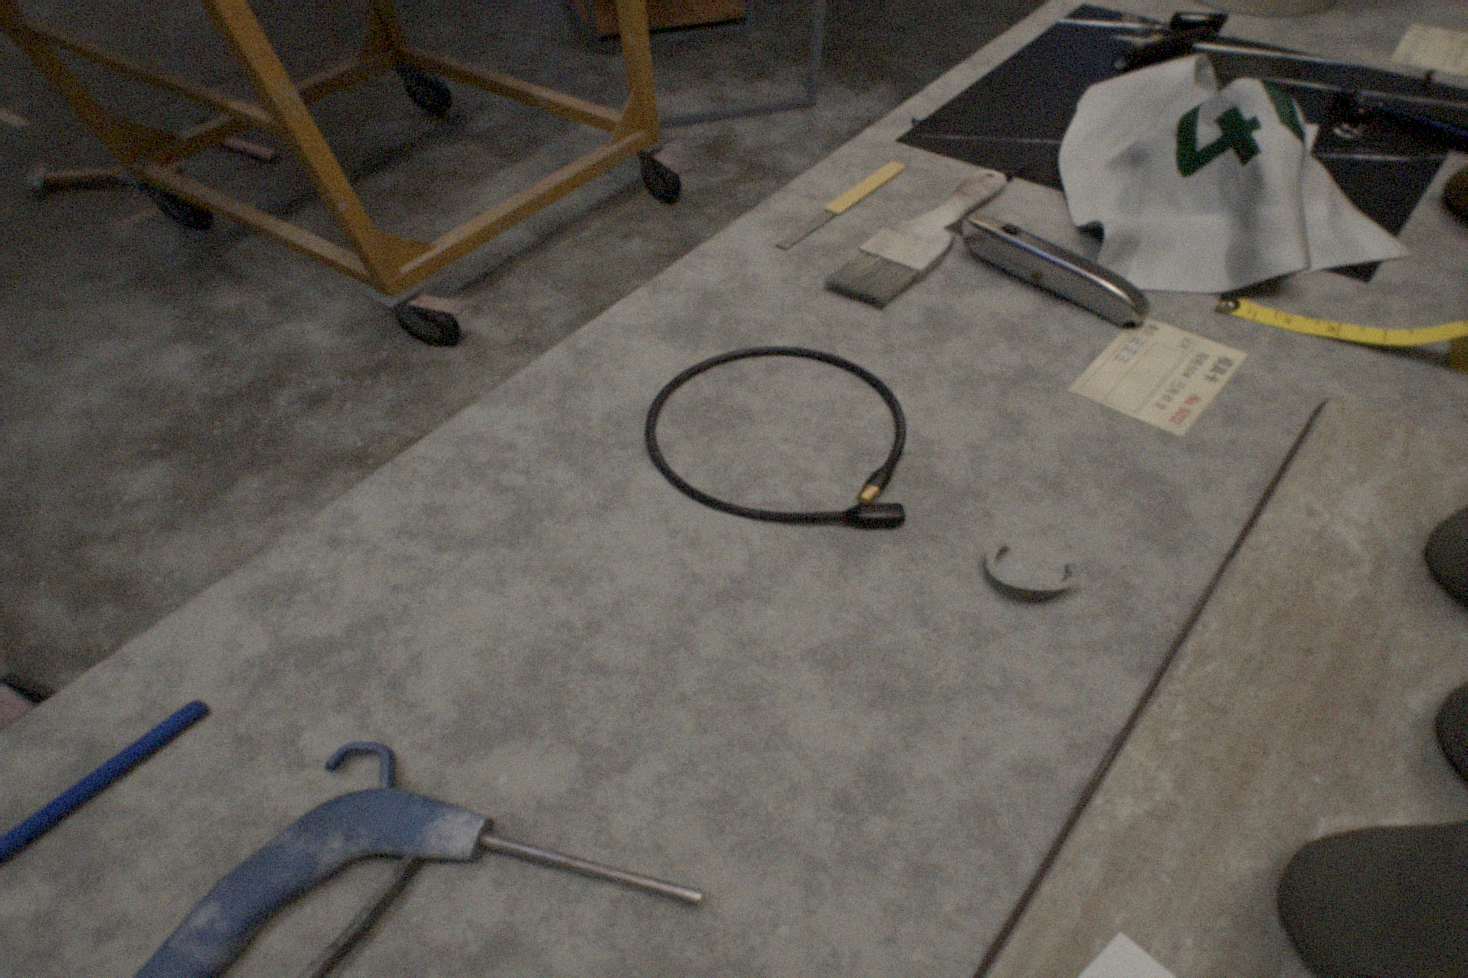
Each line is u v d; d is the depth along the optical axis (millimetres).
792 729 364
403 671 384
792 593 406
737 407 483
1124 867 315
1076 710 368
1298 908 287
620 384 496
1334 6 791
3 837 333
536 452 464
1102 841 321
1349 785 332
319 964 298
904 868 329
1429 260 556
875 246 553
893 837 336
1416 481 425
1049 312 529
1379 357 500
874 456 459
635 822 342
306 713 373
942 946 312
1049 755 356
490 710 372
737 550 422
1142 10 791
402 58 2000
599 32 2318
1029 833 336
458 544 427
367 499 446
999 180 601
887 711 369
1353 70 711
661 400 480
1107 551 418
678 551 422
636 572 415
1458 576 371
